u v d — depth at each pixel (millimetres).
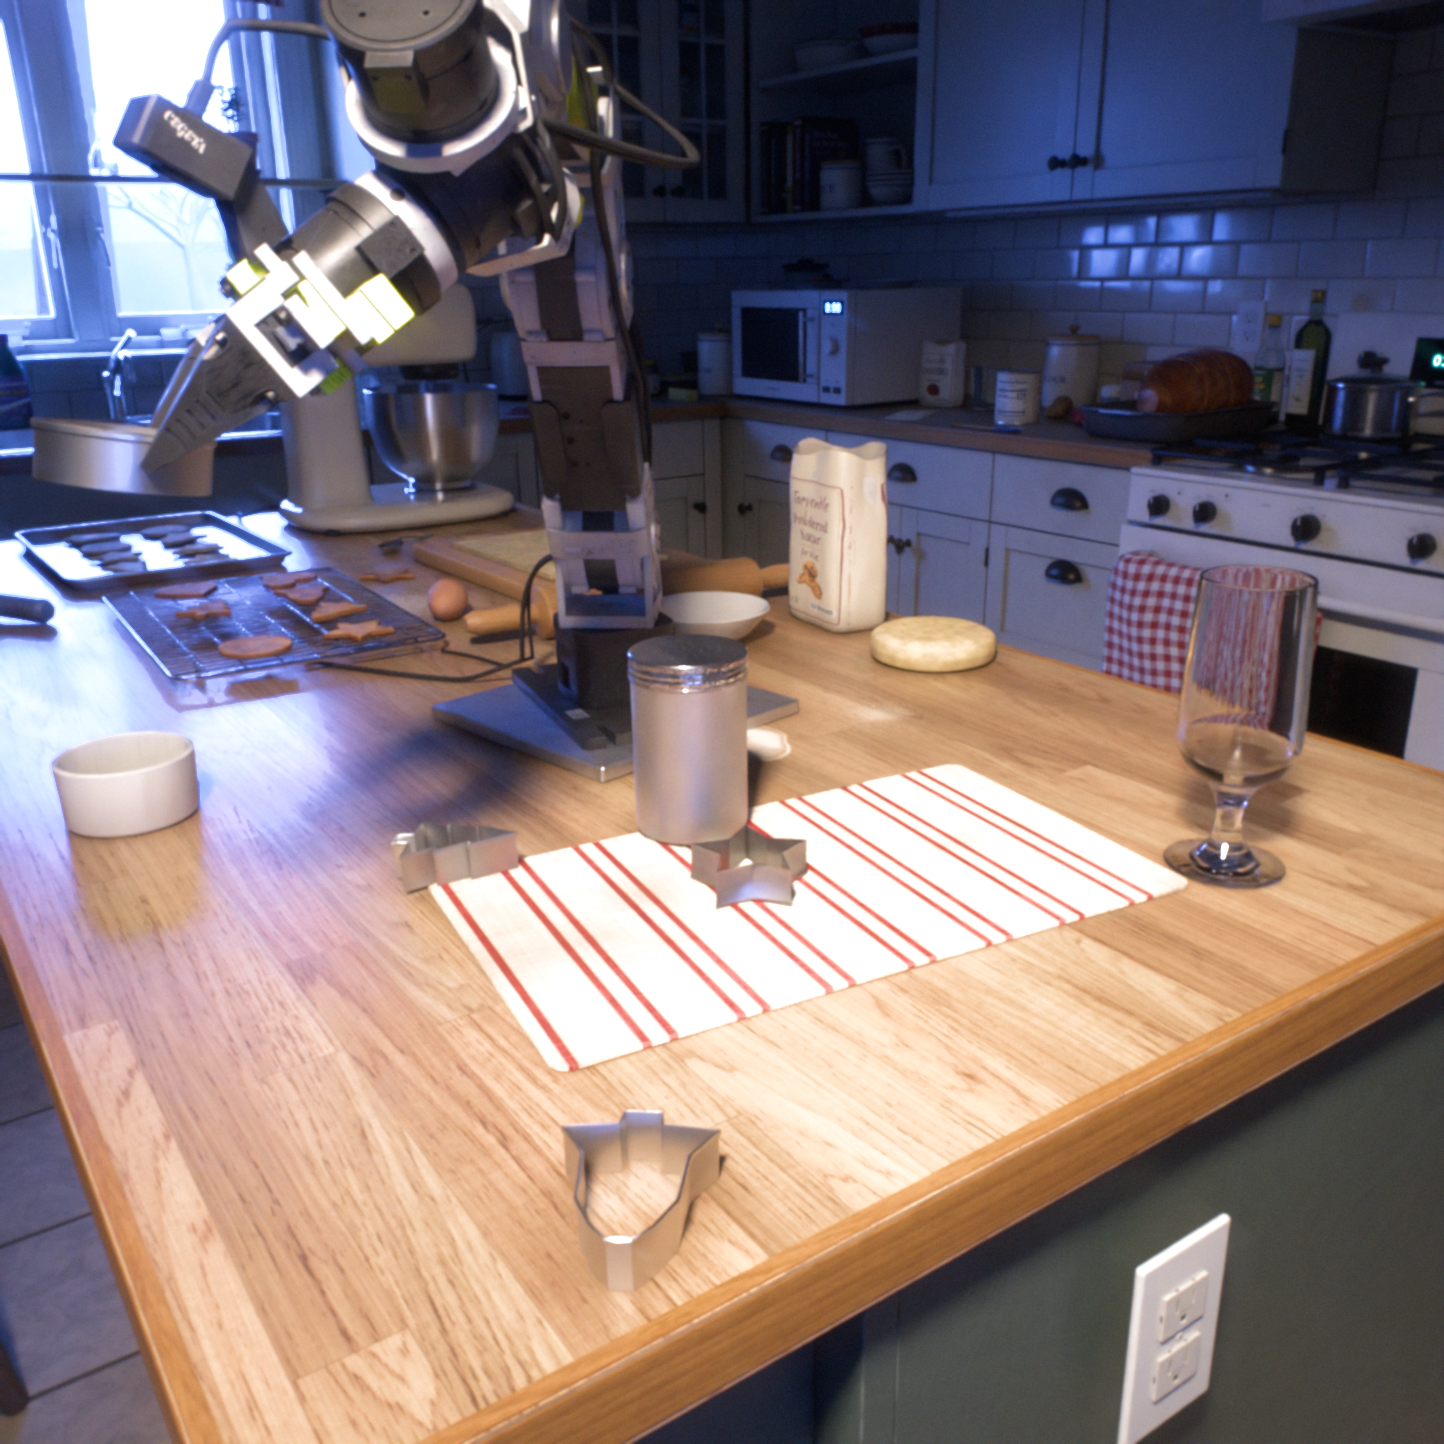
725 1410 577
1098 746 1024
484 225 592
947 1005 669
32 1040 706
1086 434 2868
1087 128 2907
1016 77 3049
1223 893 784
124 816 880
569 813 912
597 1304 482
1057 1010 664
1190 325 3161
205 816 920
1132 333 3299
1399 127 2677
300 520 1905
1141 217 3214
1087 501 2765
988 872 807
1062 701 1130
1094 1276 664
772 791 944
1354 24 2499
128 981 708
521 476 3472
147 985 703
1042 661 1245
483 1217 527
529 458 3471
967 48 3150
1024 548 2936
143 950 740
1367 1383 910
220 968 719
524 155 571
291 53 3436
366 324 534
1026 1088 602
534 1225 522
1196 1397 765
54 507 2870
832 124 3750
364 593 1477
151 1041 652
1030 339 3570
